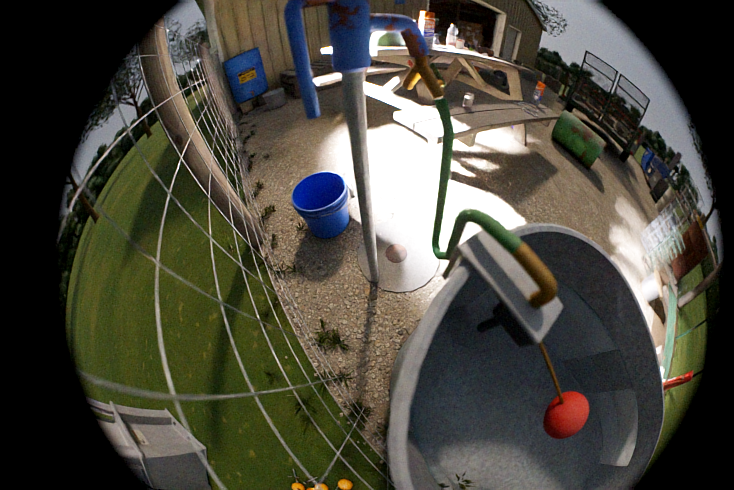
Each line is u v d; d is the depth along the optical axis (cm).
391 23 15.4
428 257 95.4
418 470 26.9
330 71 199.2
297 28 11.4
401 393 20.0
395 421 18.5
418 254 96.1
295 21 10.4
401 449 16.7
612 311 31.0
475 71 123.0
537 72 402.8
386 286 88.9
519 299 23.6
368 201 46.4
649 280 75.0
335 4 10.1
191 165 45.5
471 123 79.0
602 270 31.1
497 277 25.0
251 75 159.5
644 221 127.1
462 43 94.7
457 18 382.5
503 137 156.8
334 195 101.9
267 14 104.8
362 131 30.6
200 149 45.3
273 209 108.5
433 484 25.1
